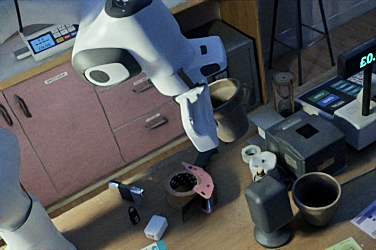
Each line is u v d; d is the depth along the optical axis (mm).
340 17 3495
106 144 2493
